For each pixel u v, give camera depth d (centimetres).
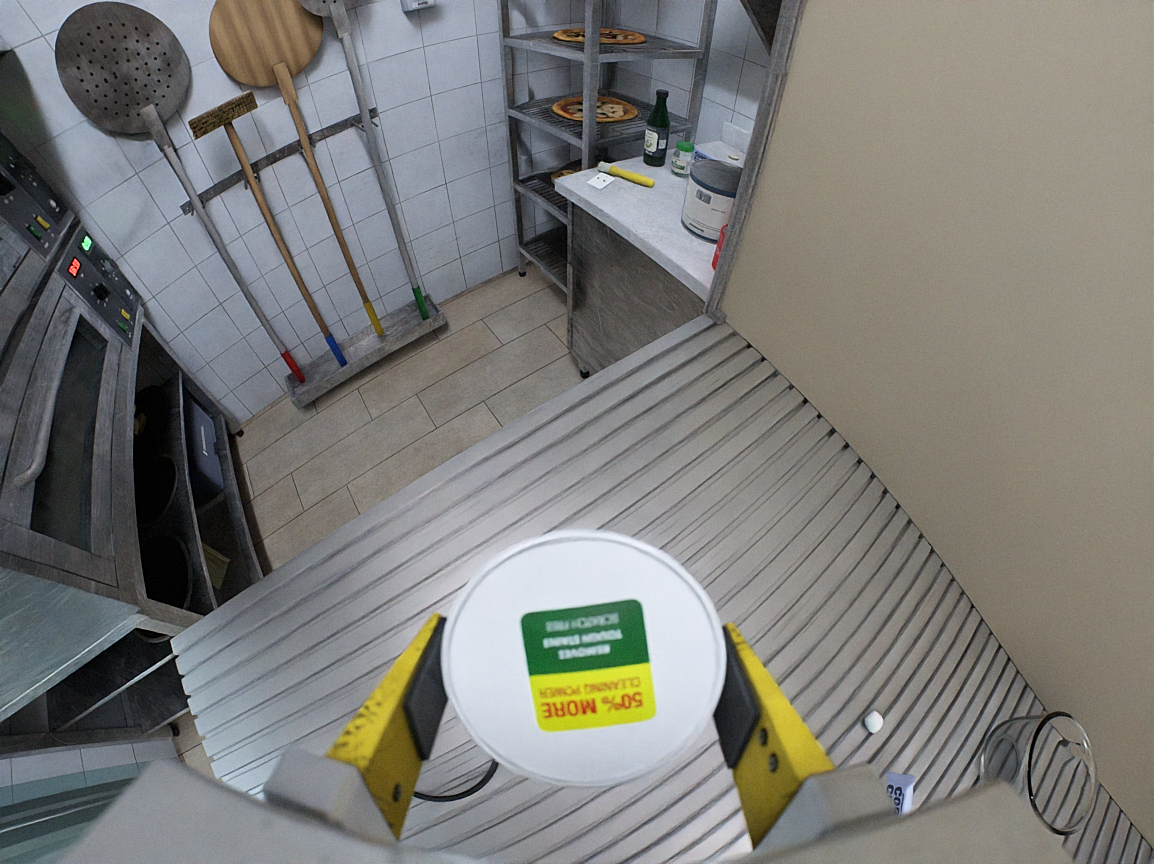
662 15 104.3
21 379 40.0
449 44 106.0
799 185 46.4
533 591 9.9
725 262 64.4
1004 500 39.0
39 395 43.6
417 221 160.9
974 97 21.8
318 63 86.5
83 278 64.6
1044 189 21.1
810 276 53.9
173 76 60.7
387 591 52.1
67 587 37.1
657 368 69.5
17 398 38.3
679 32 105.3
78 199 64.0
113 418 66.1
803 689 46.4
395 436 167.5
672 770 42.4
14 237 42.8
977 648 44.9
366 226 147.4
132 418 76.9
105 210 71.7
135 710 86.8
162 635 76.0
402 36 94.8
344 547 55.6
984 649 44.7
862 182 38.4
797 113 39.4
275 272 134.2
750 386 68.2
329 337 153.0
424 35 98.5
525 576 10.0
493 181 167.4
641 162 111.5
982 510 42.9
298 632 49.3
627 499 58.9
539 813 38.7
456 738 43.3
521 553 10.1
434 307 183.6
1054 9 13.2
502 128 148.0
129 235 82.2
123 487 61.6
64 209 59.7
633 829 38.4
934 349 41.6
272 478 157.1
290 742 40.5
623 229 95.4
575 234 120.8
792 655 48.0
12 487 33.2
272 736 40.4
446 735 43.4
